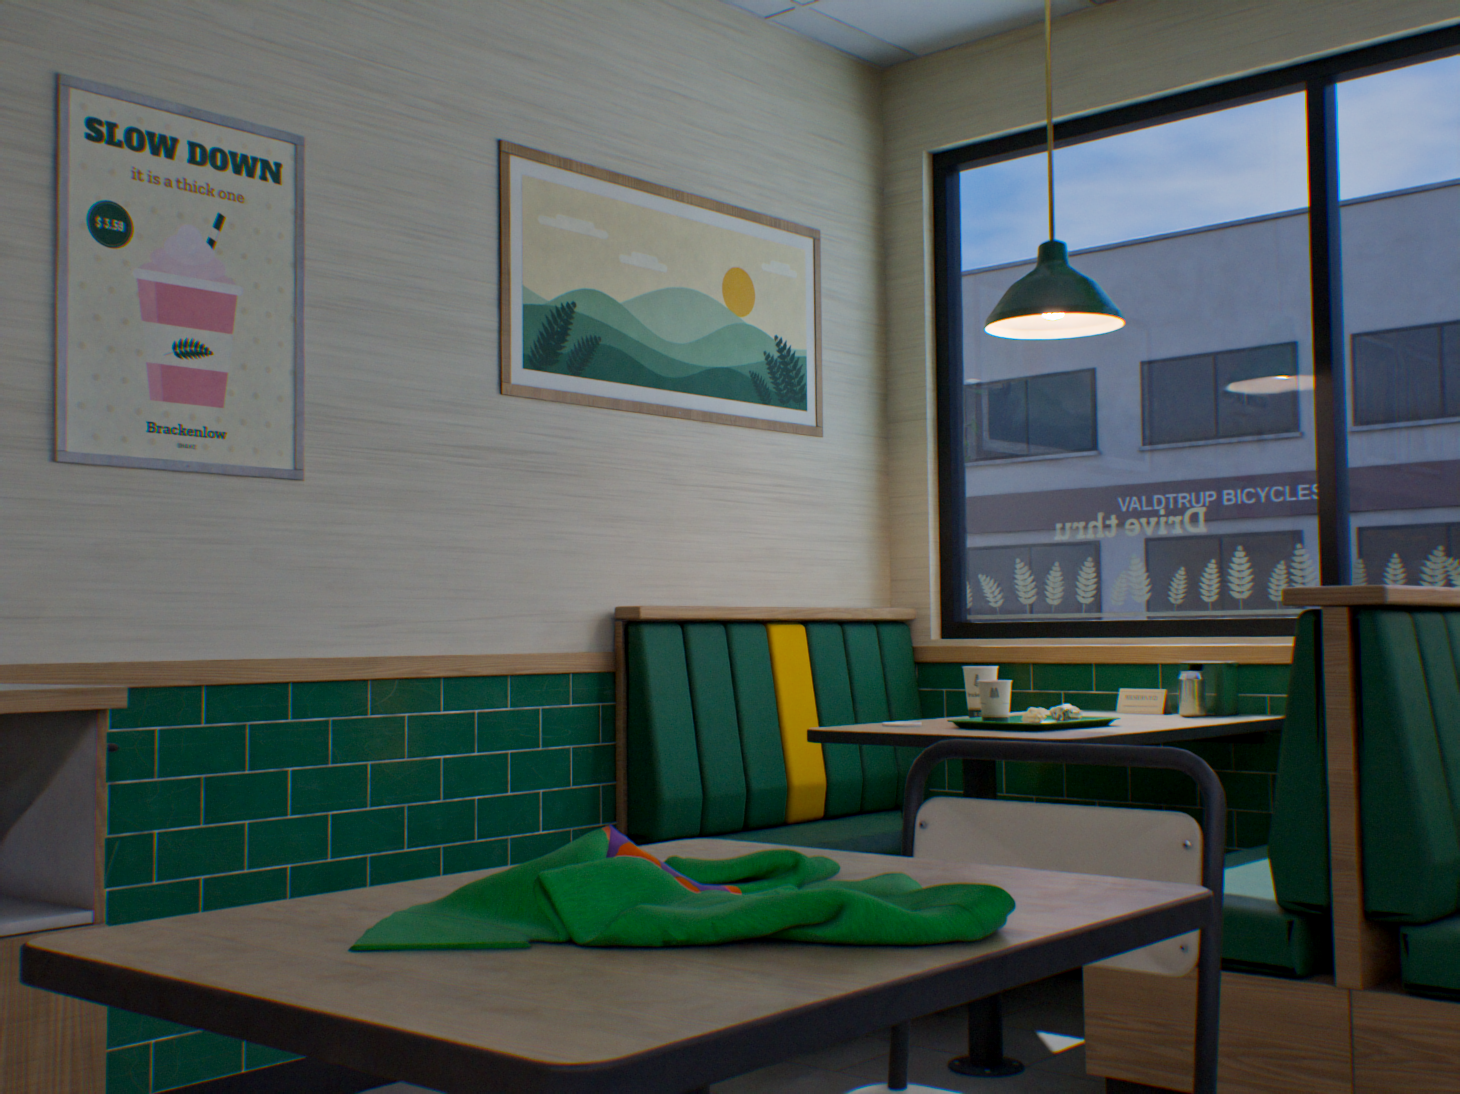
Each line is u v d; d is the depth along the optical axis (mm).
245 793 3394
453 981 1049
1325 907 2975
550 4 4156
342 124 3666
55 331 3151
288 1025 985
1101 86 4695
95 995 1129
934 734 3575
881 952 1128
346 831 3572
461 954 1138
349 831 3578
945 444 5057
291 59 3576
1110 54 4680
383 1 3768
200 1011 1046
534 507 4031
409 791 3701
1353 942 2933
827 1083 3586
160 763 3258
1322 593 2986
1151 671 4512
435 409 3819
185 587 3325
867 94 5150
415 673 3717
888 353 5152
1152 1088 3207
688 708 4216
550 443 4081
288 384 3523
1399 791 2897
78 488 3169
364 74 3717
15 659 3063
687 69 4528
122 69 3282
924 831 1884
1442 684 3082
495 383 3958
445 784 3777
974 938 1155
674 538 4397
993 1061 3675
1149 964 1691
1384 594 2915
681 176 4489
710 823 4218
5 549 3059
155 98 3323
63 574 3139
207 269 3394
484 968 1089
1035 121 4834
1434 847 2881
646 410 4331
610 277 4261
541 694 4008
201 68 3412
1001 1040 3696
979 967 1108
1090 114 4763
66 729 2616
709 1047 902
